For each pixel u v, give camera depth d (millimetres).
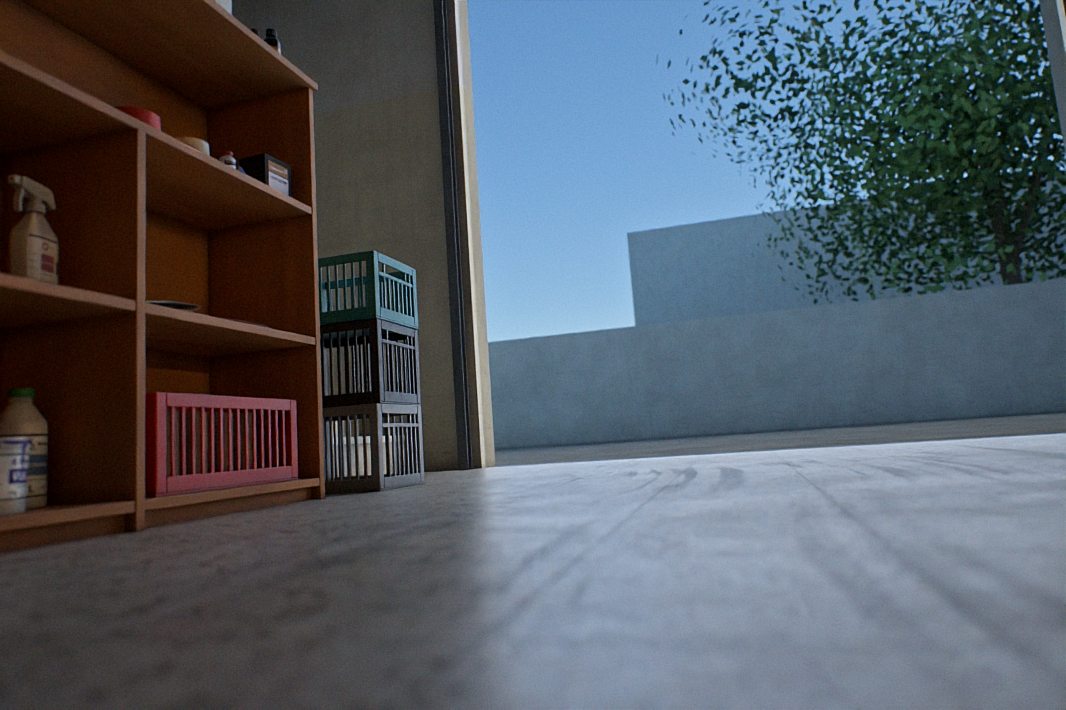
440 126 3671
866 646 391
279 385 2069
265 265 2126
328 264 2311
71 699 395
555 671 386
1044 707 297
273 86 2133
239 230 2166
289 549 966
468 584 641
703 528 892
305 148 2131
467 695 358
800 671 359
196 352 2034
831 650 389
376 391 2222
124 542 1204
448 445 3584
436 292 3691
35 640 541
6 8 1632
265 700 371
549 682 369
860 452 2512
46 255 1391
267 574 772
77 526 1297
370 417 2206
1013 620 420
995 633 398
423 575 701
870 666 360
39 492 1366
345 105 3965
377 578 702
